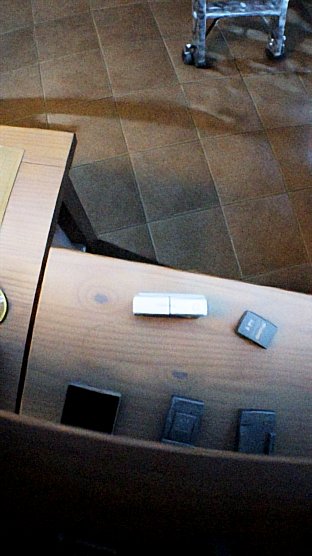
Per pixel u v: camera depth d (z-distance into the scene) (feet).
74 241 4.233
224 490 0.959
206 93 5.232
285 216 5.017
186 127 5.137
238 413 1.898
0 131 2.344
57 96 5.141
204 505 0.951
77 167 5.002
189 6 5.495
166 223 4.936
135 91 5.198
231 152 5.111
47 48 5.267
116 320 1.949
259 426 1.838
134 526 0.935
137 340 1.940
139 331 1.946
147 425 1.883
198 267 4.875
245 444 1.823
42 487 0.941
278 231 4.983
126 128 5.101
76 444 0.963
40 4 5.415
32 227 2.264
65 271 1.972
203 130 5.141
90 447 0.963
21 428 0.962
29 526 0.921
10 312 2.190
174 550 0.927
